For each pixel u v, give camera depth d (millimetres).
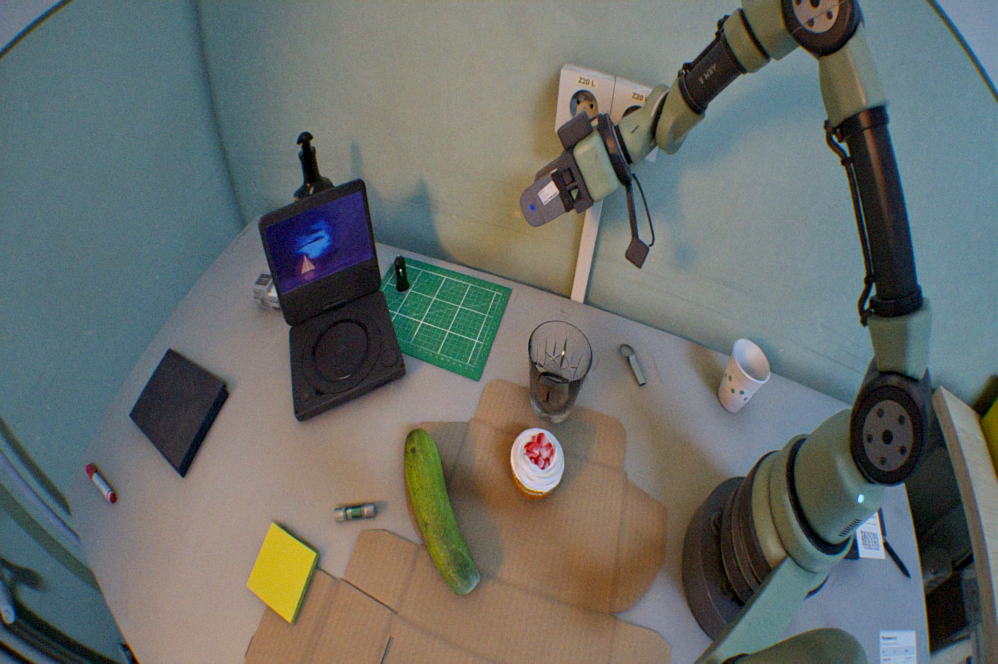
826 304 478
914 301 137
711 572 328
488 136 535
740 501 312
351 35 481
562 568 375
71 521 312
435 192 622
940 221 282
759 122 384
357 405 481
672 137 331
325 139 615
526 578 367
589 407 510
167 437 374
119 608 221
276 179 711
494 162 558
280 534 349
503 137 529
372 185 651
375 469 429
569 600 354
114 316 459
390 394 497
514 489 429
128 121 394
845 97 149
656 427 496
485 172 573
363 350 507
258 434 431
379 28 467
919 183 284
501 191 585
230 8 466
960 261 279
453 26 445
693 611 340
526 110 494
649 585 364
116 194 412
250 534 349
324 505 391
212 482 374
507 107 499
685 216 505
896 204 139
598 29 398
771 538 258
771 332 554
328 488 405
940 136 223
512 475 440
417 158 592
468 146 554
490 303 615
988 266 231
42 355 255
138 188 471
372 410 479
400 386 506
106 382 447
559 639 329
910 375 141
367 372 486
